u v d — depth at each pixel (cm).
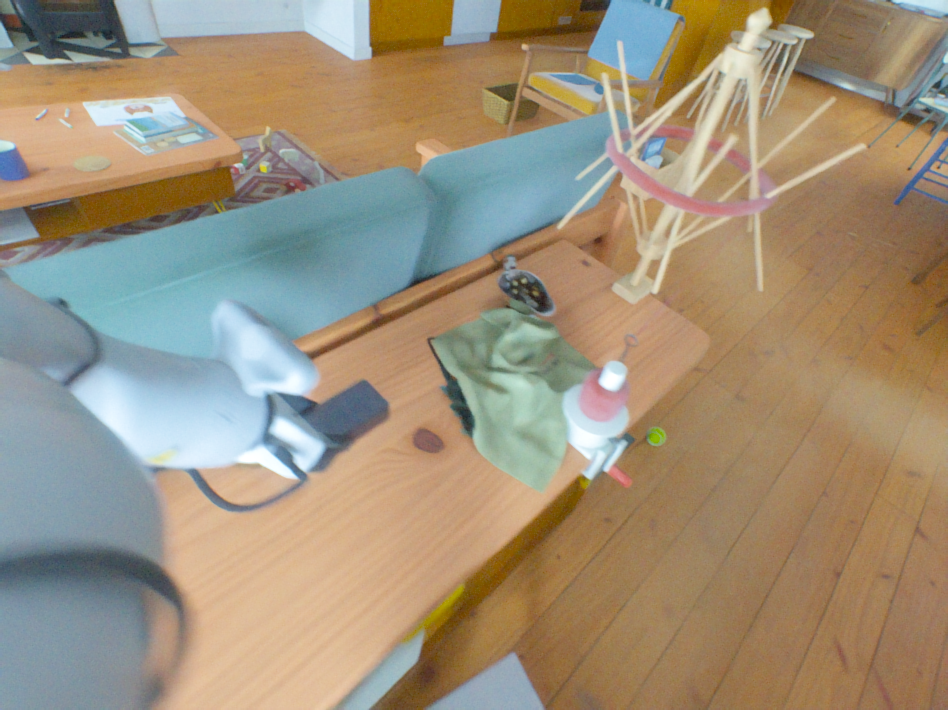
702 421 188.9
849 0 537.4
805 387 212.0
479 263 100.6
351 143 297.8
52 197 156.1
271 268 64.4
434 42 452.1
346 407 51.2
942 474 190.0
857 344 239.9
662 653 129.9
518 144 92.7
